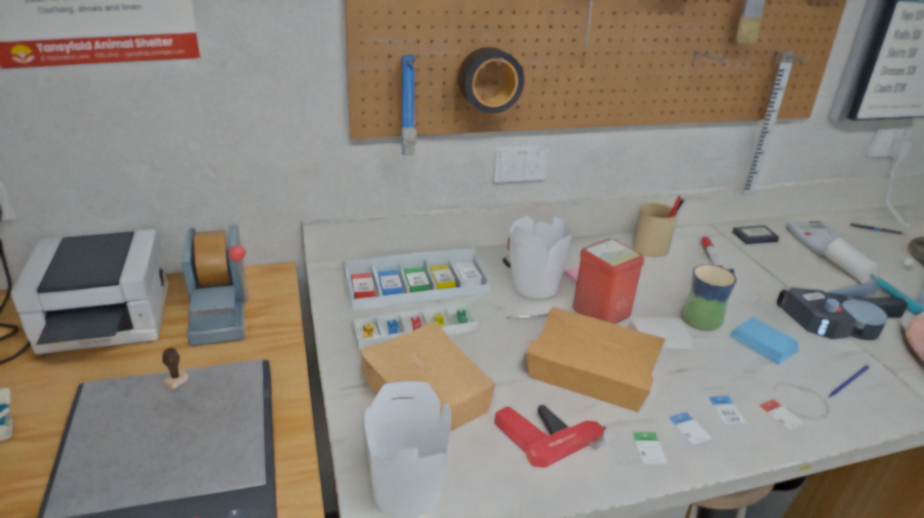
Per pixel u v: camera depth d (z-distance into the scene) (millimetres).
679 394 1012
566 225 1419
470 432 921
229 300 1049
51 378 967
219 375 935
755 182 1454
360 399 967
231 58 1071
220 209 1201
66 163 1081
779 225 1551
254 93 1111
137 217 1164
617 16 1199
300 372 1012
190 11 1014
